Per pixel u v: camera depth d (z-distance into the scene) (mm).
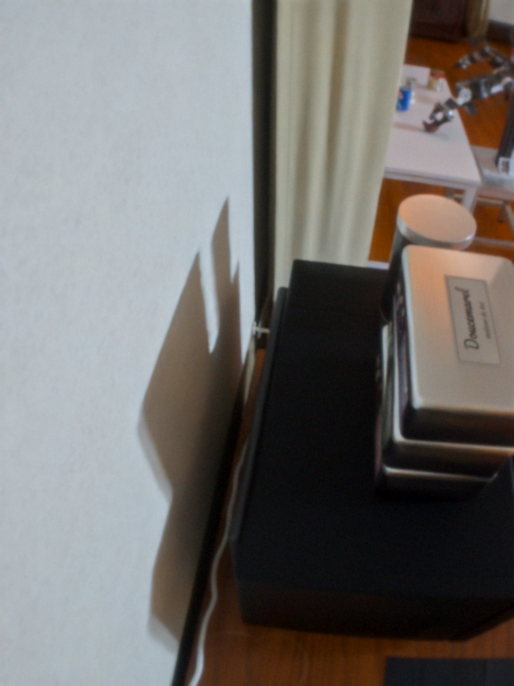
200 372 627
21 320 223
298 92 741
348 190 911
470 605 467
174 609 610
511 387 397
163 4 325
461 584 463
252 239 927
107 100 274
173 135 404
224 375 803
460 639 618
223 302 722
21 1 171
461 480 488
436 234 570
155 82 342
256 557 493
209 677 629
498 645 637
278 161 813
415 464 472
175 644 634
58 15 201
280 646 661
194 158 477
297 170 848
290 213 910
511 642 637
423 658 636
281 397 623
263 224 1057
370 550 494
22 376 229
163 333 454
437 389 398
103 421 336
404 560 485
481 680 602
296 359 661
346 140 827
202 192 526
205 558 816
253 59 703
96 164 276
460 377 405
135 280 368
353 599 483
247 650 657
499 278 485
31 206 217
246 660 647
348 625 579
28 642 237
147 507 457
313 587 471
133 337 378
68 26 212
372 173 909
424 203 611
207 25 443
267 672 634
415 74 2661
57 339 261
